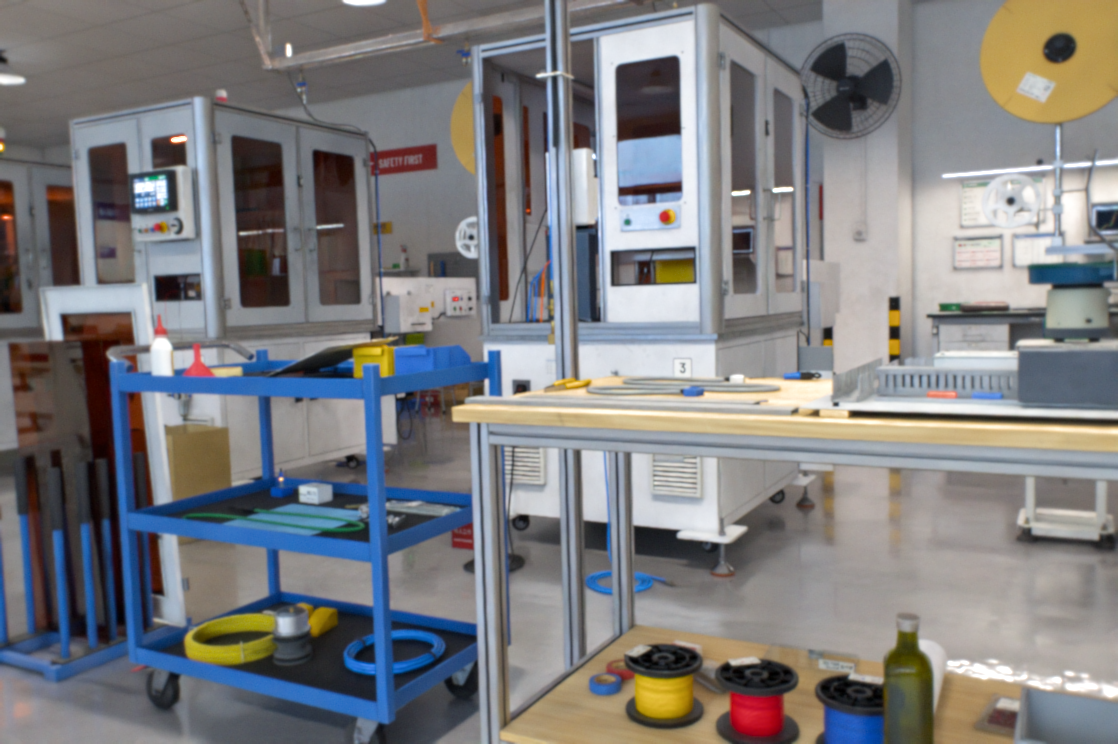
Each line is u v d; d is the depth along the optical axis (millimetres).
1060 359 1239
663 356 3353
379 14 6732
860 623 2759
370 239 5372
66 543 2675
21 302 5924
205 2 6365
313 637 2372
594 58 3369
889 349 6522
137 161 4563
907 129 6742
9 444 5878
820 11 6972
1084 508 4085
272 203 4726
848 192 6574
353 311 5246
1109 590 2994
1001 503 4221
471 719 2202
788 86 3962
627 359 3422
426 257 9129
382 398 5398
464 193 8857
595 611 2929
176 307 4522
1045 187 6536
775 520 4024
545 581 3253
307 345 4963
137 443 2755
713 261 3226
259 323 4643
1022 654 2496
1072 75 3215
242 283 4563
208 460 3992
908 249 6856
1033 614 2795
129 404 2747
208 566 3567
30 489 2729
